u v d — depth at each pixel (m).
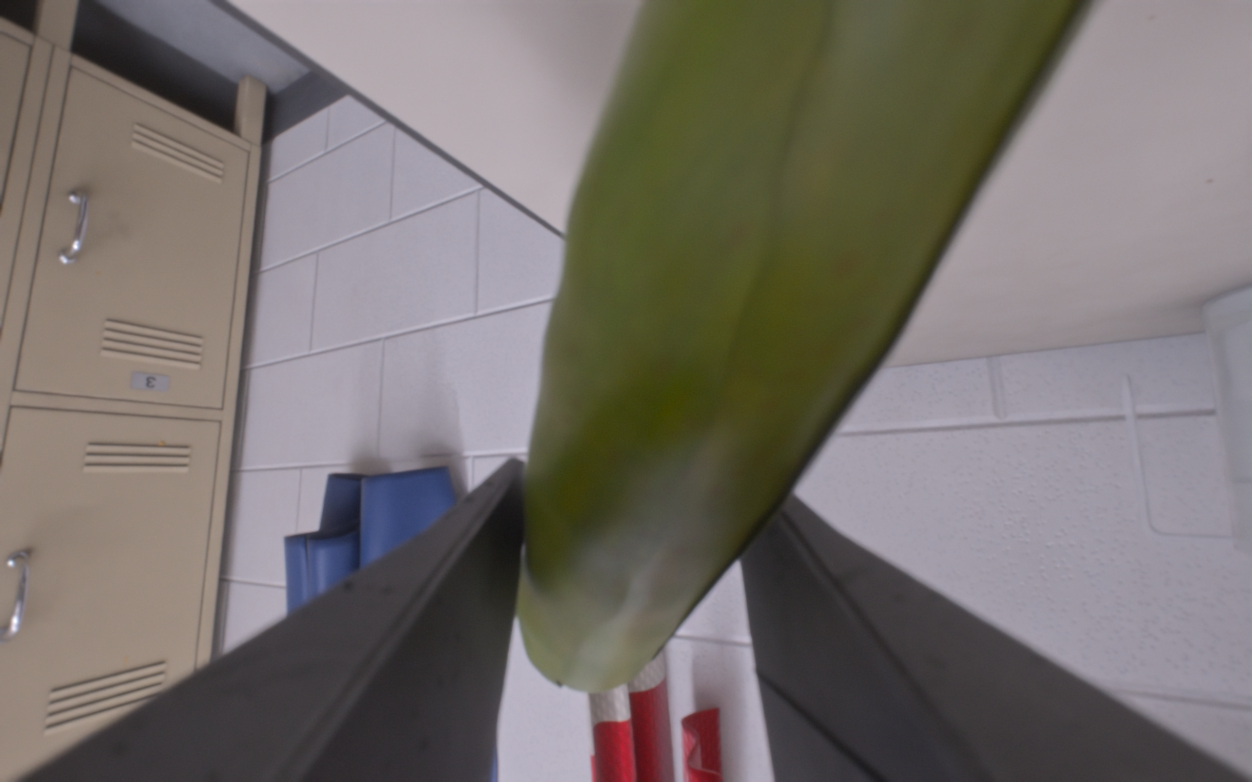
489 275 0.761
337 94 1.026
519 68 0.119
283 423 0.963
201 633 0.909
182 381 0.923
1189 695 0.371
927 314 0.313
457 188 0.822
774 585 0.071
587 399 0.050
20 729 0.718
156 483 0.876
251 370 1.042
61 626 0.763
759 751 0.500
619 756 0.449
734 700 0.518
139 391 0.869
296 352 0.974
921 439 0.472
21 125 0.781
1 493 0.726
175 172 0.947
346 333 0.908
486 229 0.778
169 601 0.875
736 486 0.052
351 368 0.888
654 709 0.509
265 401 1.002
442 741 0.057
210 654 0.972
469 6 0.103
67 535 0.778
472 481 0.722
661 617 0.078
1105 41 0.116
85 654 0.781
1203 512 0.380
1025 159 0.159
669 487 0.052
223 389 0.978
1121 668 0.390
